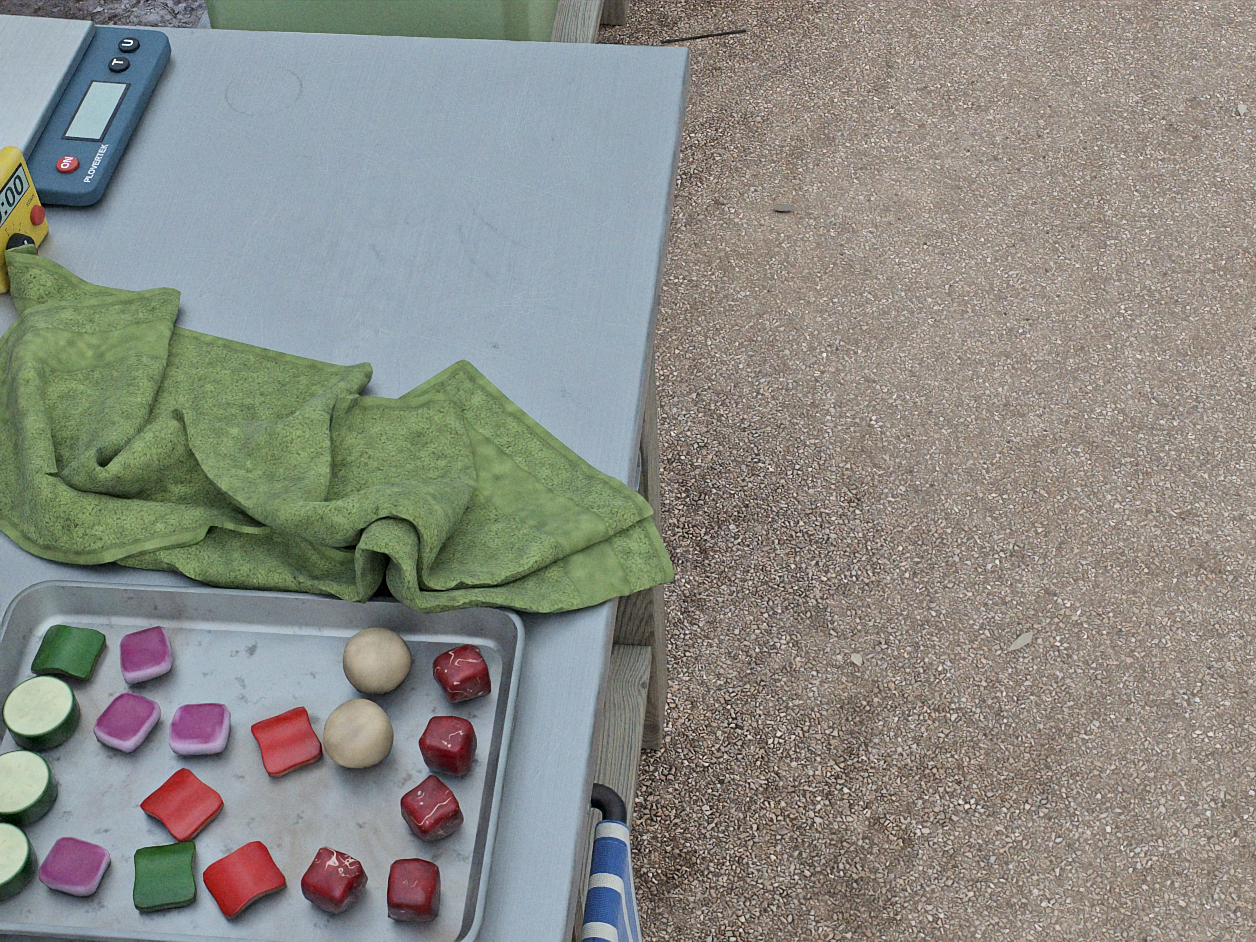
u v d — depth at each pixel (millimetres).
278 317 1409
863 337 2620
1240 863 2101
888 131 2886
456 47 1601
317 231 1466
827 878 2109
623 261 1432
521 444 1316
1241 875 2092
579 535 1242
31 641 1229
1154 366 2566
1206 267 2680
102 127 1521
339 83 1577
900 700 2250
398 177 1501
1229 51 2974
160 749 1176
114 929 1074
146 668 1197
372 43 1608
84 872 1108
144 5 3156
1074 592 2338
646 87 1559
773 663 2290
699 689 2271
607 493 1274
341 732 1136
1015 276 2683
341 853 1095
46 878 1106
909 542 2396
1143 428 2499
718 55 3016
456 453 1302
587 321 1394
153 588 1224
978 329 2622
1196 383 2544
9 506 1298
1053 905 2078
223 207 1487
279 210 1482
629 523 1256
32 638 1231
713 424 2532
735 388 2570
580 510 1262
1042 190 2792
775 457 2492
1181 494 2428
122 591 1226
